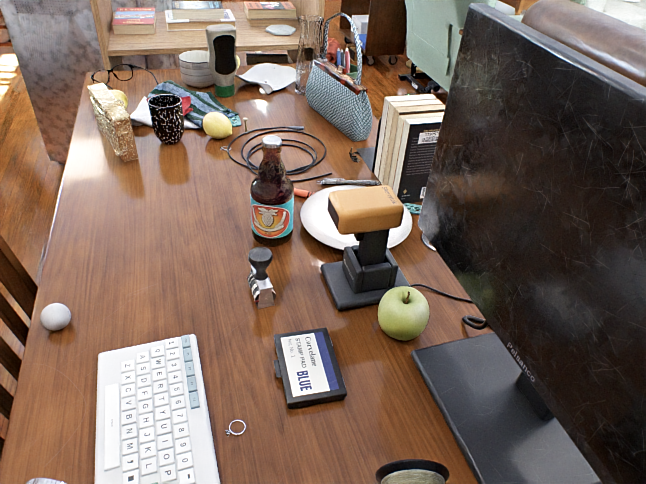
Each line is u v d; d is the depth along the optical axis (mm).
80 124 1186
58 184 2317
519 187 512
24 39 2042
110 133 1052
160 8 2002
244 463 561
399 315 677
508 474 553
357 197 692
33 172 2386
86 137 1138
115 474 527
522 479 549
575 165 435
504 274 558
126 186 989
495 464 561
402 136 921
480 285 608
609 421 439
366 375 666
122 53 1506
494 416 608
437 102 970
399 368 678
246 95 1380
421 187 984
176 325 714
